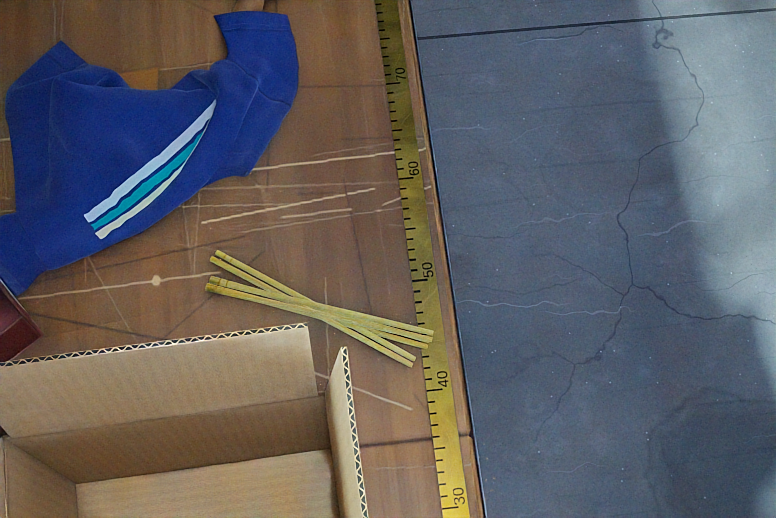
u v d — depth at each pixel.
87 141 0.943
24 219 0.943
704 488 1.780
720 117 2.030
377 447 0.894
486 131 2.009
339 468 0.659
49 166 0.955
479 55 2.067
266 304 0.932
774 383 1.847
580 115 2.025
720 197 1.971
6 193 0.967
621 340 1.869
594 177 1.980
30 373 0.619
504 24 2.093
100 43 1.024
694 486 1.781
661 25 2.100
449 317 0.934
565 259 1.921
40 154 0.978
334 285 0.941
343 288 0.941
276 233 0.958
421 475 0.885
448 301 0.939
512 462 1.790
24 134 0.986
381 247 0.955
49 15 1.035
